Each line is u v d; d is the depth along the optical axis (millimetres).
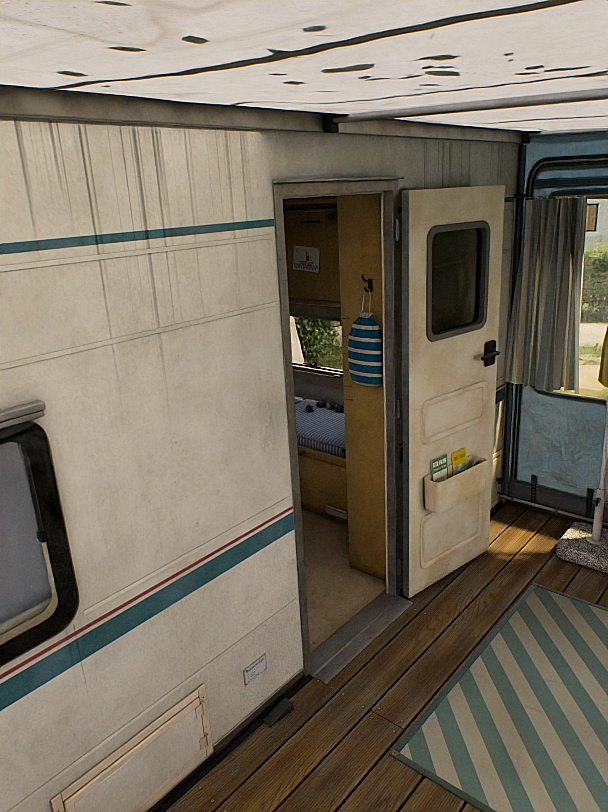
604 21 683
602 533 3216
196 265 1731
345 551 3322
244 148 1790
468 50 804
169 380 1727
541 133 3018
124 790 1836
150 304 1639
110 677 1746
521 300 3263
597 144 2905
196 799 1992
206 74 962
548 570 3065
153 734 1890
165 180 1610
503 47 792
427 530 2870
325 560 3251
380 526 2973
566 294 3122
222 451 1926
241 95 1309
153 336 1663
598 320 10622
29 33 751
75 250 1458
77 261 1464
